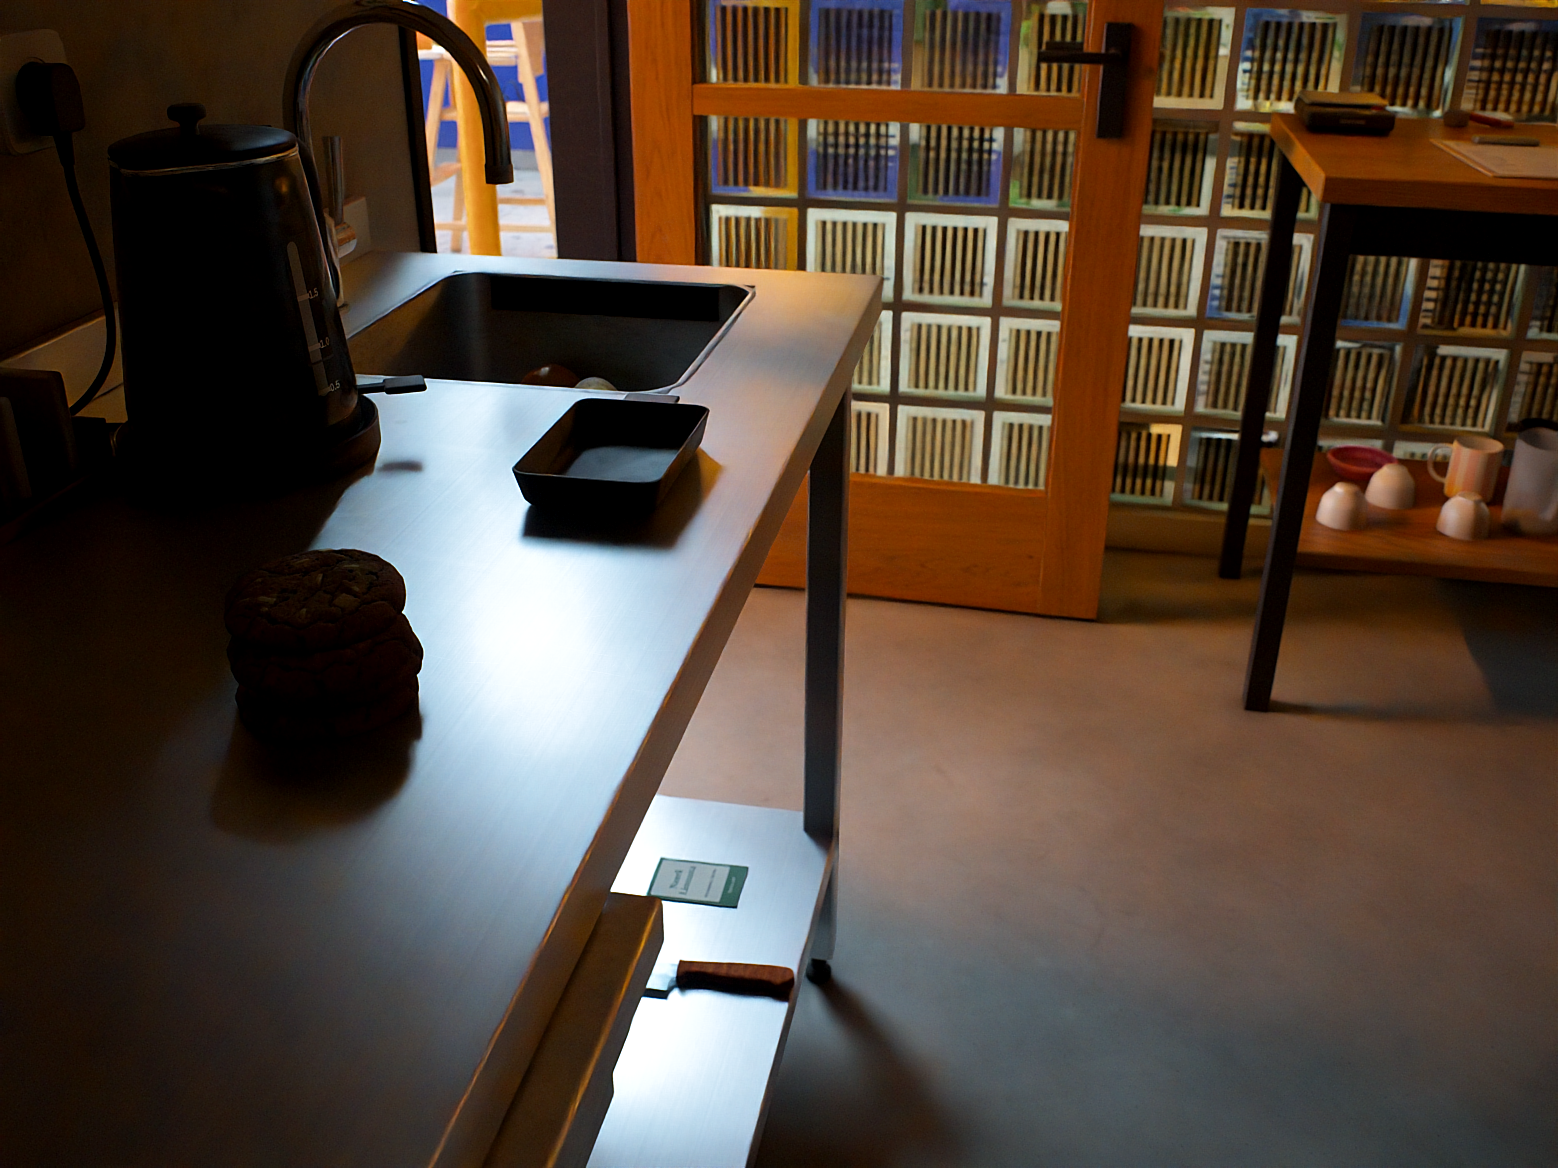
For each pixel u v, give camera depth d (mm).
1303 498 2234
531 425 1065
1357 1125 1606
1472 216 2014
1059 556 2648
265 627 668
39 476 924
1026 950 1876
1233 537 2830
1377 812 2152
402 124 1640
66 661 744
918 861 2046
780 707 2423
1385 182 1980
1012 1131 1602
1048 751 2303
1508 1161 1556
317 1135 464
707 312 1449
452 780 649
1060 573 2663
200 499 938
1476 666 2552
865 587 2770
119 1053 495
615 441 1027
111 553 863
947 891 1985
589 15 2453
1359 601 2782
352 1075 488
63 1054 494
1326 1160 1562
